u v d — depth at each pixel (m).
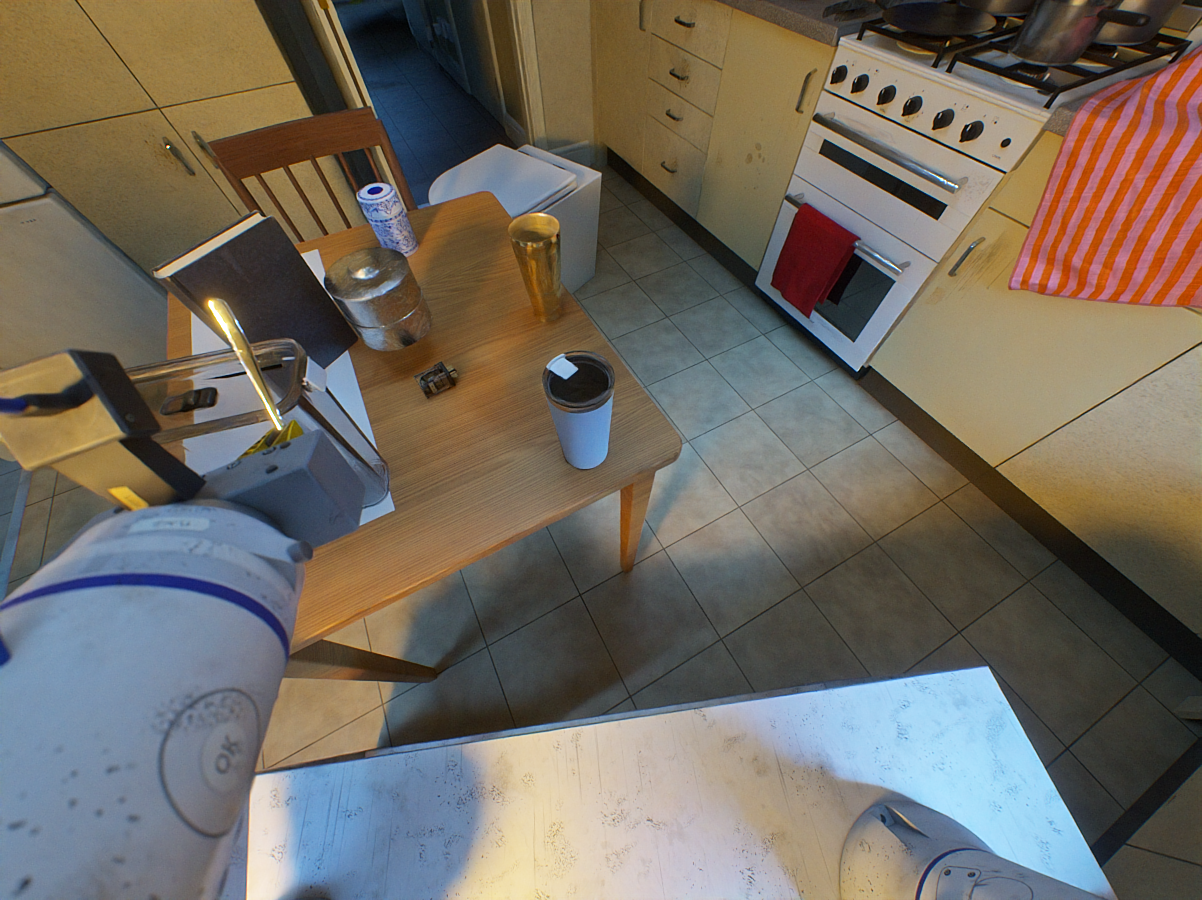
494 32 2.403
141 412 0.203
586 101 2.356
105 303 1.527
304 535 0.252
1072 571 1.253
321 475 0.246
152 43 1.188
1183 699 1.081
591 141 2.532
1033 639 1.161
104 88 1.207
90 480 0.197
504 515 0.593
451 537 0.578
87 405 0.186
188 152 1.376
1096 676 1.112
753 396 1.632
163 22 1.171
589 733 0.581
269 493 0.233
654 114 1.958
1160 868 0.757
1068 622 1.181
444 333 0.791
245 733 0.151
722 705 0.593
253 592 0.184
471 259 0.910
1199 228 0.763
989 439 1.248
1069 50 0.894
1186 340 0.845
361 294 0.602
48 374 0.181
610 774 0.556
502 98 2.693
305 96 1.544
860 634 1.179
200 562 0.175
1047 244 0.942
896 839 0.474
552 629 1.208
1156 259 0.822
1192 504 0.934
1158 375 0.898
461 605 1.251
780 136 1.439
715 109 1.635
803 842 0.517
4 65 1.108
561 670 1.152
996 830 0.518
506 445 0.655
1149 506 0.998
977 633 1.173
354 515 0.265
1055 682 1.107
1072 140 0.851
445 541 0.575
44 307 1.459
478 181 1.515
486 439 0.662
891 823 0.516
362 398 0.713
